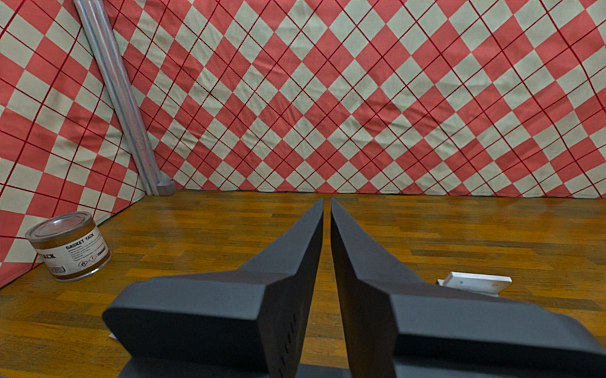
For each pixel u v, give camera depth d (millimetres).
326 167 661
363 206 616
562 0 449
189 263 447
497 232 495
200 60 577
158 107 648
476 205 598
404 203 622
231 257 458
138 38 573
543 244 456
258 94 596
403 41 509
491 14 469
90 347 310
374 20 500
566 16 458
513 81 518
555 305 338
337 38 520
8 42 417
